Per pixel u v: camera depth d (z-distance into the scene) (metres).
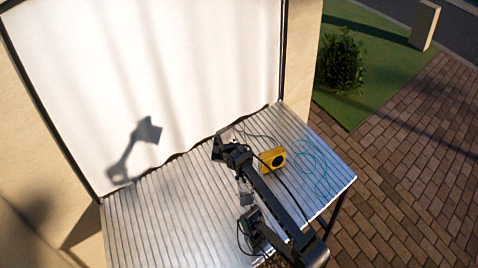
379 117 2.664
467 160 2.084
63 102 0.913
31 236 1.079
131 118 1.164
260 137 1.492
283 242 0.772
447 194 1.873
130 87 1.070
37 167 0.999
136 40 0.989
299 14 1.520
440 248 1.567
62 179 1.117
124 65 1.002
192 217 1.168
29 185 1.008
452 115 2.579
